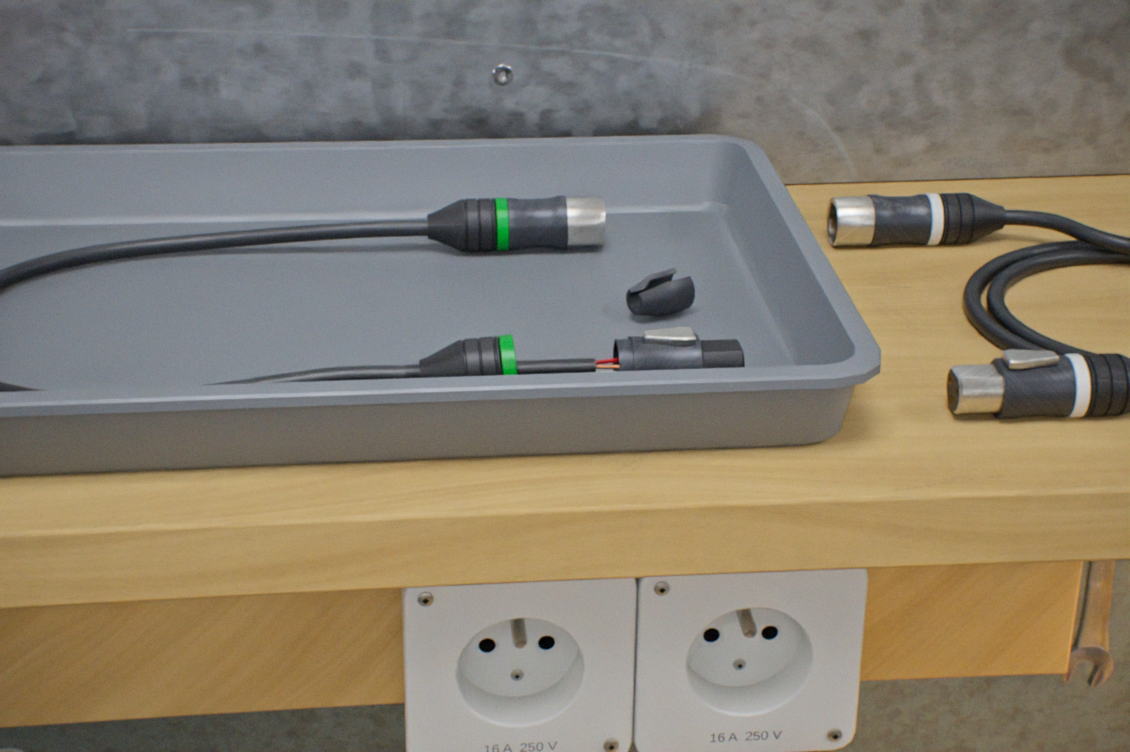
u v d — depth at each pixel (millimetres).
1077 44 763
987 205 715
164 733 867
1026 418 591
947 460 565
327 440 550
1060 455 569
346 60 735
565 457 564
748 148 729
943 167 781
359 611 622
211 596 537
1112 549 560
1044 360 582
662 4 738
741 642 602
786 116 764
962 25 754
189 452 548
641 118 758
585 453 565
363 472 554
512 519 536
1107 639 855
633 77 750
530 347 626
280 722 871
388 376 581
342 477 551
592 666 583
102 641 617
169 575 532
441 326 641
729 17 743
